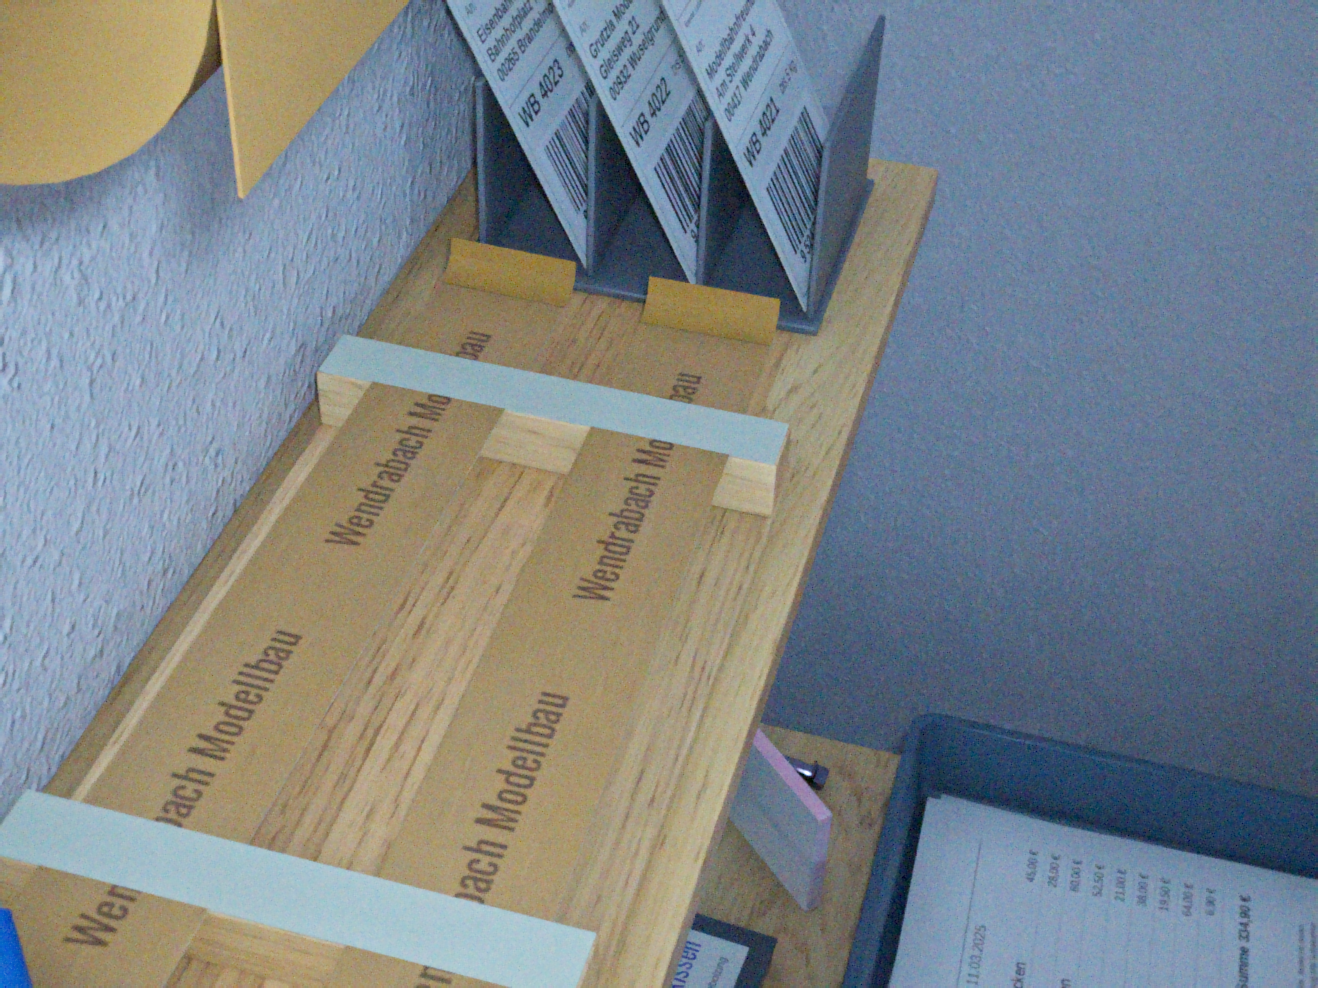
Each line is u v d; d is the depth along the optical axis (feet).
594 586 2.102
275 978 1.805
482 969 1.729
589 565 2.126
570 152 2.728
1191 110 4.086
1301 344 4.350
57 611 1.973
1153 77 4.064
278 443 2.444
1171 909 3.512
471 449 2.267
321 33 1.181
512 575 2.229
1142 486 4.698
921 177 2.954
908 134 4.295
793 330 2.641
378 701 2.076
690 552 2.148
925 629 5.163
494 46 2.596
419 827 1.847
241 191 1.119
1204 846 3.616
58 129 1.127
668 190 2.665
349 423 2.294
